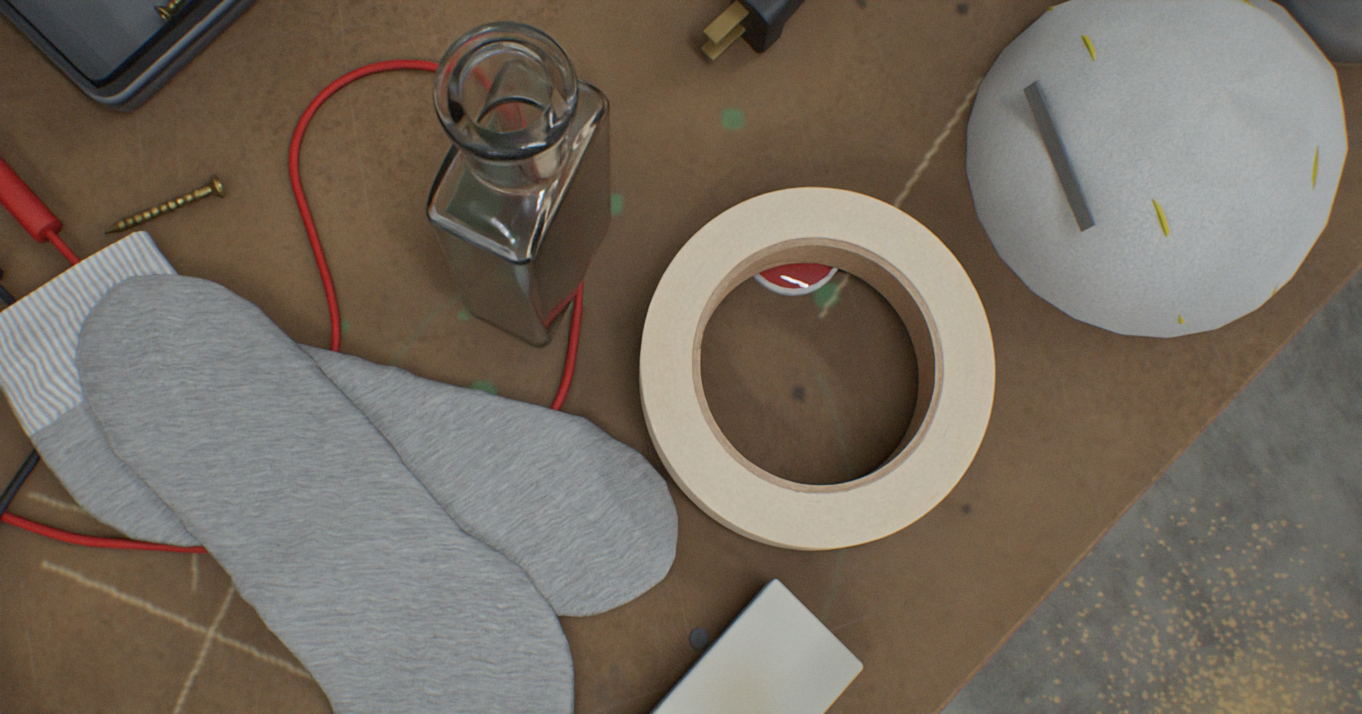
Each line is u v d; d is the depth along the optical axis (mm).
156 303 435
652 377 421
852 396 450
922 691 429
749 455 444
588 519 430
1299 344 1398
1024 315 458
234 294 442
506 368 449
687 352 423
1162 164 413
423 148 465
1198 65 416
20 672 423
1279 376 1390
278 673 424
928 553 439
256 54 471
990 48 480
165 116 465
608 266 458
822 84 475
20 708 420
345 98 469
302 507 423
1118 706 1311
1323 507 1361
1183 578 1340
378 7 477
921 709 427
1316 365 1393
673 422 419
